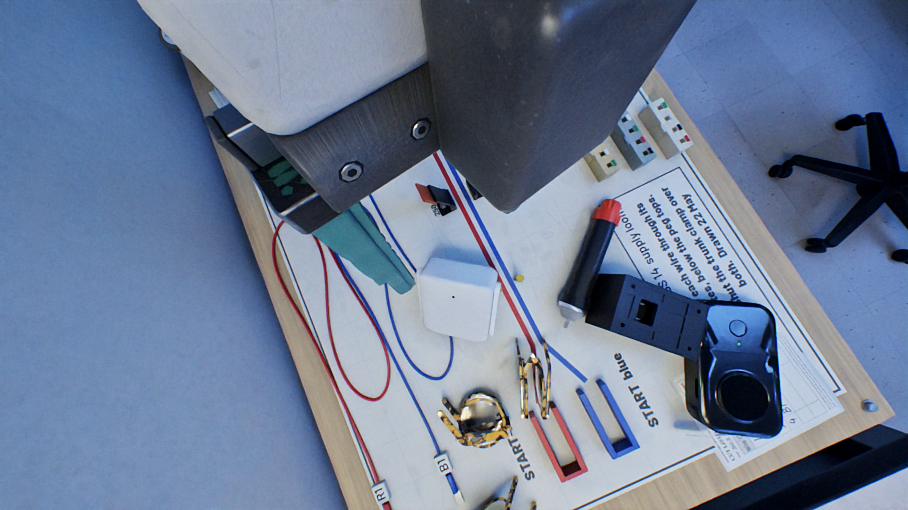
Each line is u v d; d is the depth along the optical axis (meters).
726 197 0.333
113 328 0.229
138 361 0.234
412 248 0.359
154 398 0.232
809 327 0.308
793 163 1.043
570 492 0.309
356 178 0.051
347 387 0.344
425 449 0.327
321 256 0.365
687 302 0.285
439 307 0.287
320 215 0.065
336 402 0.344
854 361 0.300
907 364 1.004
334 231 0.075
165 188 0.331
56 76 0.278
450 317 0.292
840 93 1.142
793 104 1.154
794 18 1.198
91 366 0.207
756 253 0.322
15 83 0.244
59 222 0.229
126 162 0.303
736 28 1.215
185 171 0.370
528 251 0.346
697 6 1.244
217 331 0.309
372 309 0.354
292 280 0.368
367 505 0.326
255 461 0.283
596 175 0.345
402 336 0.346
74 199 0.245
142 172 0.314
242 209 0.388
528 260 0.344
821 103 1.144
